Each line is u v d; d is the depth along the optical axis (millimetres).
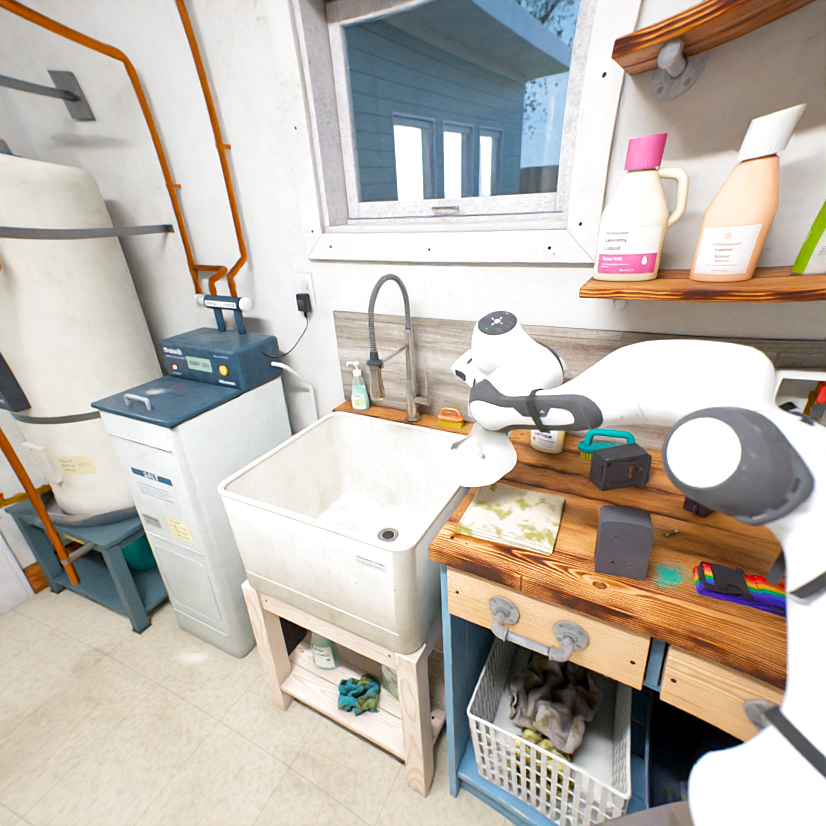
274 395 1727
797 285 874
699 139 1018
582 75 1064
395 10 1288
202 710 1674
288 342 1803
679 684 849
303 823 1385
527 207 1310
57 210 1551
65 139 1912
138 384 1838
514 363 825
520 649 1683
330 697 1550
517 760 1348
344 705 1487
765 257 1043
